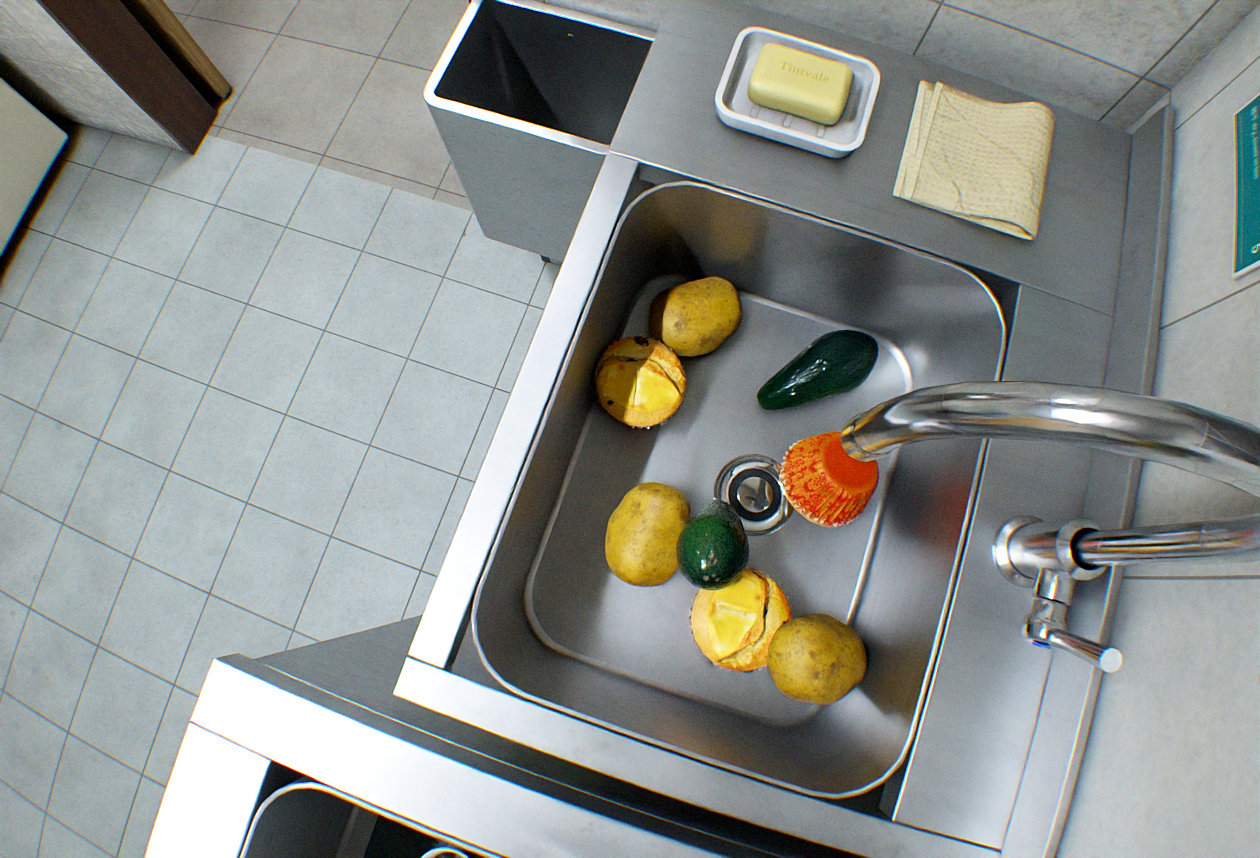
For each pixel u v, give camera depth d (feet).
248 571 4.337
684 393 2.131
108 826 3.913
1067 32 1.801
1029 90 2.056
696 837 1.478
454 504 4.452
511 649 1.798
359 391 4.631
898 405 0.960
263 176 5.033
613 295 2.053
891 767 1.524
